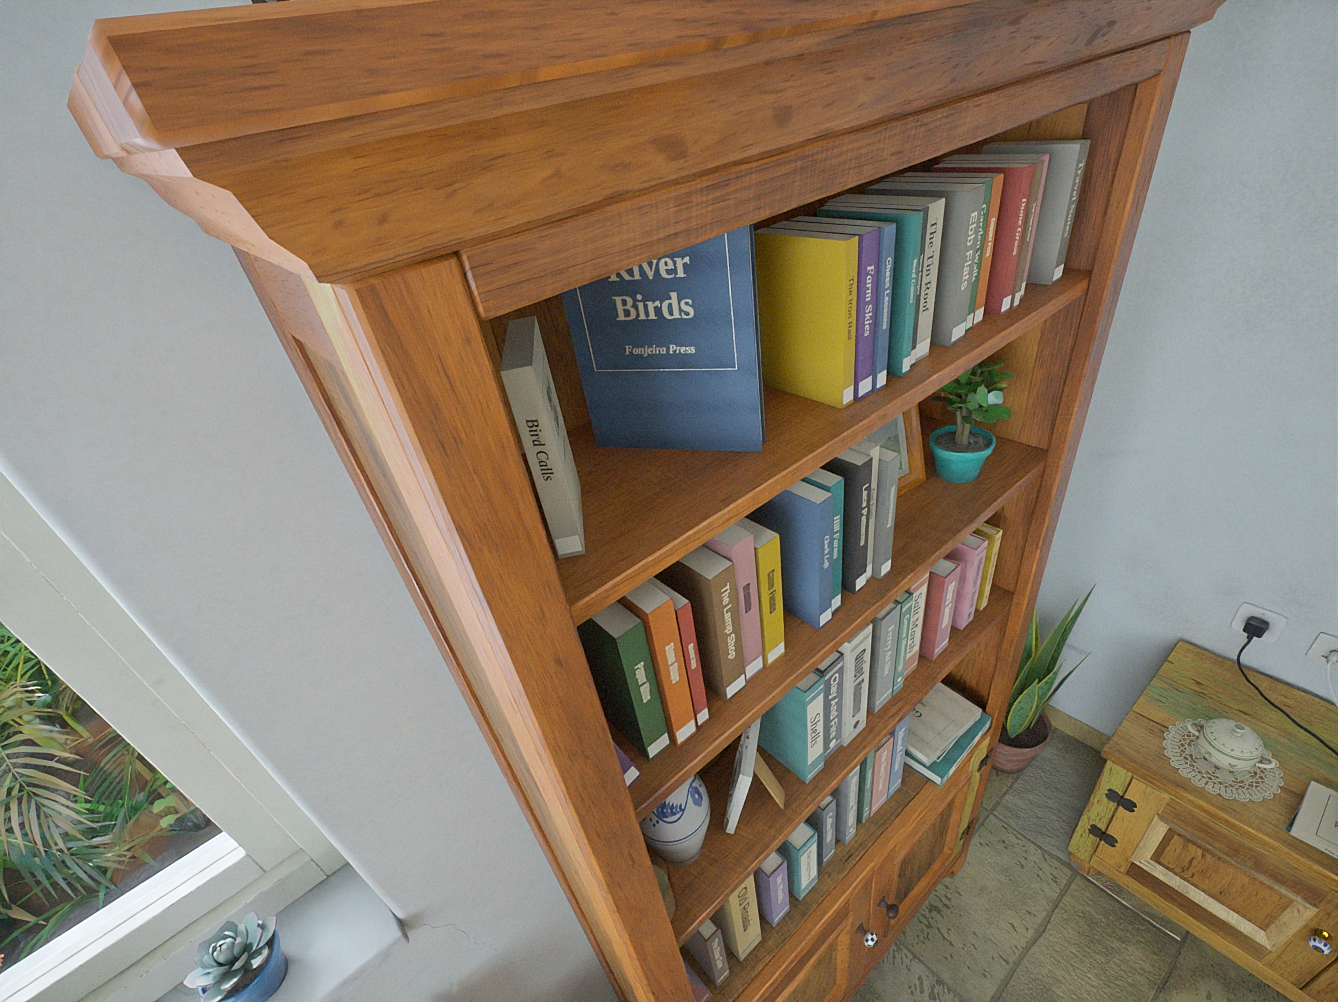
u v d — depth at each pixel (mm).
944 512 906
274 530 562
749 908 980
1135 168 725
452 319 297
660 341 548
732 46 290
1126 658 1741
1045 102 549
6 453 434
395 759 743
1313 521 1284
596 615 573
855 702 927
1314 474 1247
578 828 523
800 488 681
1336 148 1029
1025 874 1704
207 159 195
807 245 568
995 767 1935
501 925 998
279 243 228
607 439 628
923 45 388
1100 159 772
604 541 510
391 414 313
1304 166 1065
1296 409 1221
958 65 425
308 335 387
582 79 256
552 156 274
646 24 257
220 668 578
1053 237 784
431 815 813
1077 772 1904
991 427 1049
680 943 795
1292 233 1113
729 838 882
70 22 380
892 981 1557
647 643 576
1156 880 1481
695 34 272
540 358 465
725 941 1065
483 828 885
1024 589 1110
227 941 759
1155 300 1308
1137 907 1607
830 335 596
